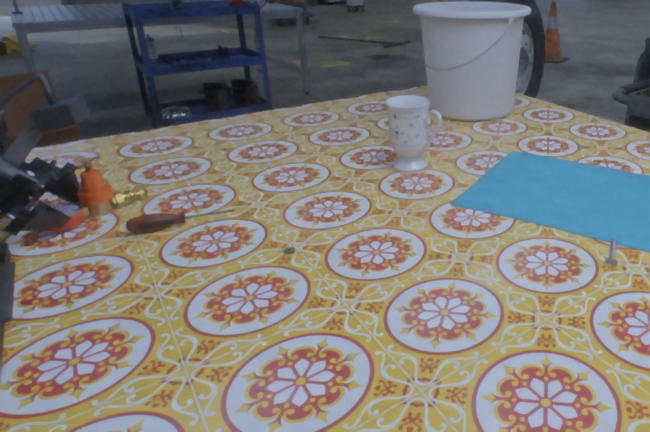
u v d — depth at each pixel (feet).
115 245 2.460
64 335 1.881
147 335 1.888
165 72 10.813
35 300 2.065
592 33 29.325
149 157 3.513
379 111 4.631
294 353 1.815
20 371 1.718
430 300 2.106
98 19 11.939
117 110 13.765
